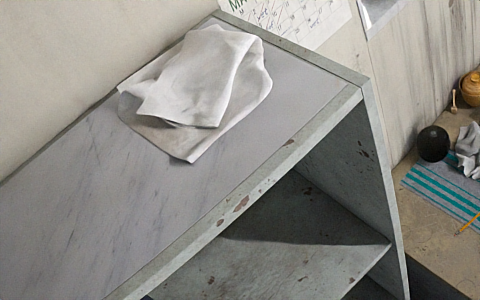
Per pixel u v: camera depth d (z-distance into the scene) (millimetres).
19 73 589
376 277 1019
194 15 723
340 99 486
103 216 490
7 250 502
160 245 431
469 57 1383
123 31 662
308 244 812
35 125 629
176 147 526
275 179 457
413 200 1201
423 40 1157
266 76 551
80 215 504
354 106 491
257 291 776
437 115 1374
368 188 668
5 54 568
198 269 860
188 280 848
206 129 529
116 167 544
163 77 615
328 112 479
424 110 1302
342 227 810
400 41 1089
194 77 594
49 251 477
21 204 561
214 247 887
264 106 524
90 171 558
